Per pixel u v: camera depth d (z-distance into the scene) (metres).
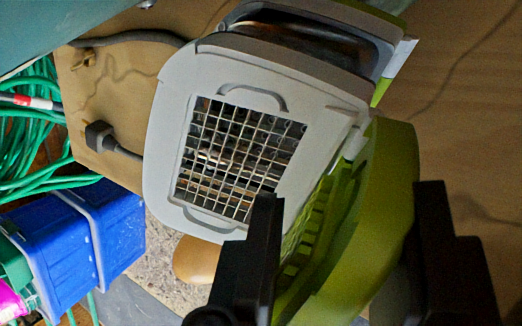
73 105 0.461
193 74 0.128
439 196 0.073
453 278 0.062
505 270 0.203
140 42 0.320
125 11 0.314
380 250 0.073
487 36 0.162
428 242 0.068
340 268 0.076
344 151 0.118
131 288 2.696
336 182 0.104
